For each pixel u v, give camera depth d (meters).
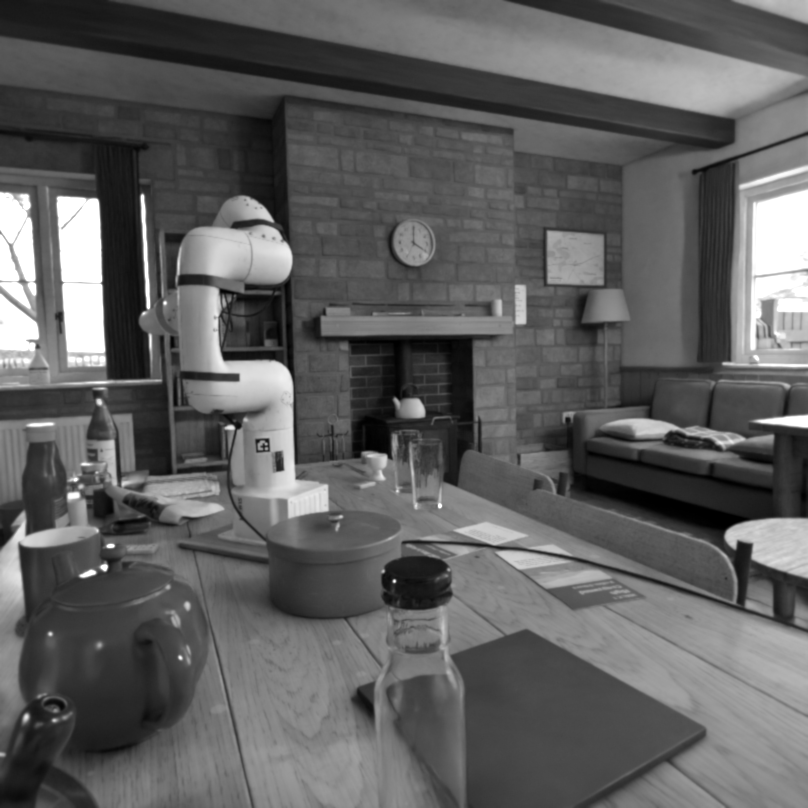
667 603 0.696
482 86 3.277
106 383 3.572
